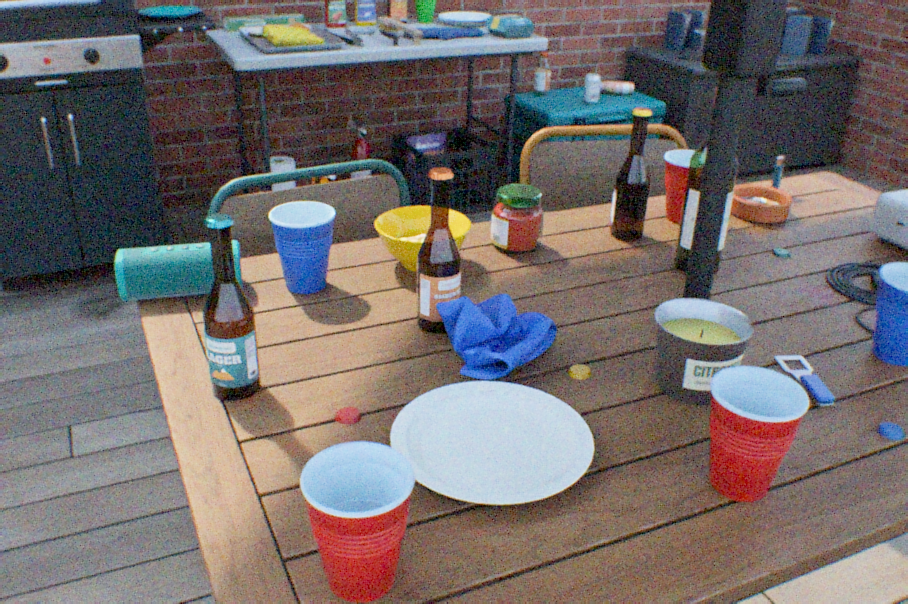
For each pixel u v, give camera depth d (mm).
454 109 3941
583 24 4024
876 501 889
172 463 2080
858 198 1736
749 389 906
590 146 1987
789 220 1620
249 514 852
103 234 2849
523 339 1143
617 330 1211
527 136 3752
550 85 4096
